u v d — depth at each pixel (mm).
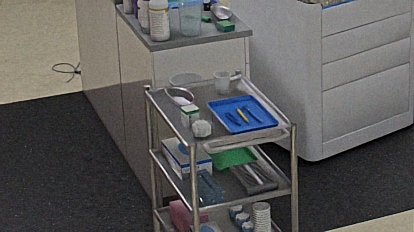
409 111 5905
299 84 5422
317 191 5276
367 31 5525
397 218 5043
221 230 4344
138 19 4962
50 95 6286
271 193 4045
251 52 5685
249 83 4368
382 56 5648
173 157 4206
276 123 4010
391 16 5617
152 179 4413
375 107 5712
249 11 5616
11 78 6510
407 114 5896
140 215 5017
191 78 4531
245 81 4408
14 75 6555
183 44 4799
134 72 5066
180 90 4258
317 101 5412
